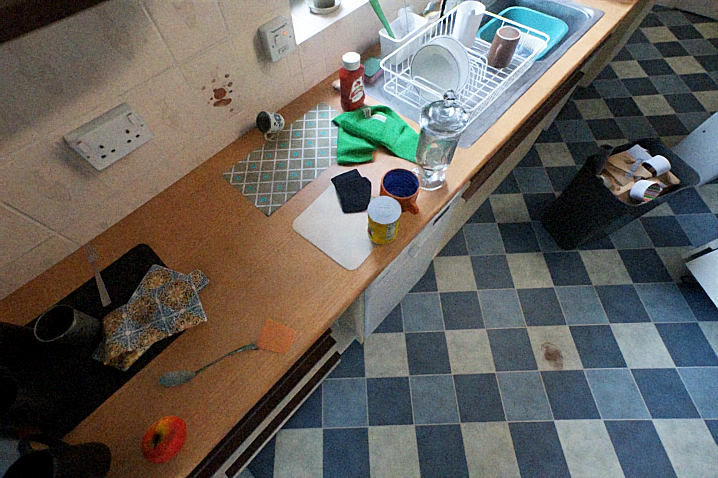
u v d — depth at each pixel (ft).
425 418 4.646
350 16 3.411
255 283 2.539
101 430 2.093
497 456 4.405
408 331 5.240
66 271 2.645
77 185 2.429
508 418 4.612
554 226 5.736
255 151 3.193
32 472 1.781
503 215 6.216
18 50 1.806
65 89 2.045
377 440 4.537
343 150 3.064
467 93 3.404
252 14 2.625
